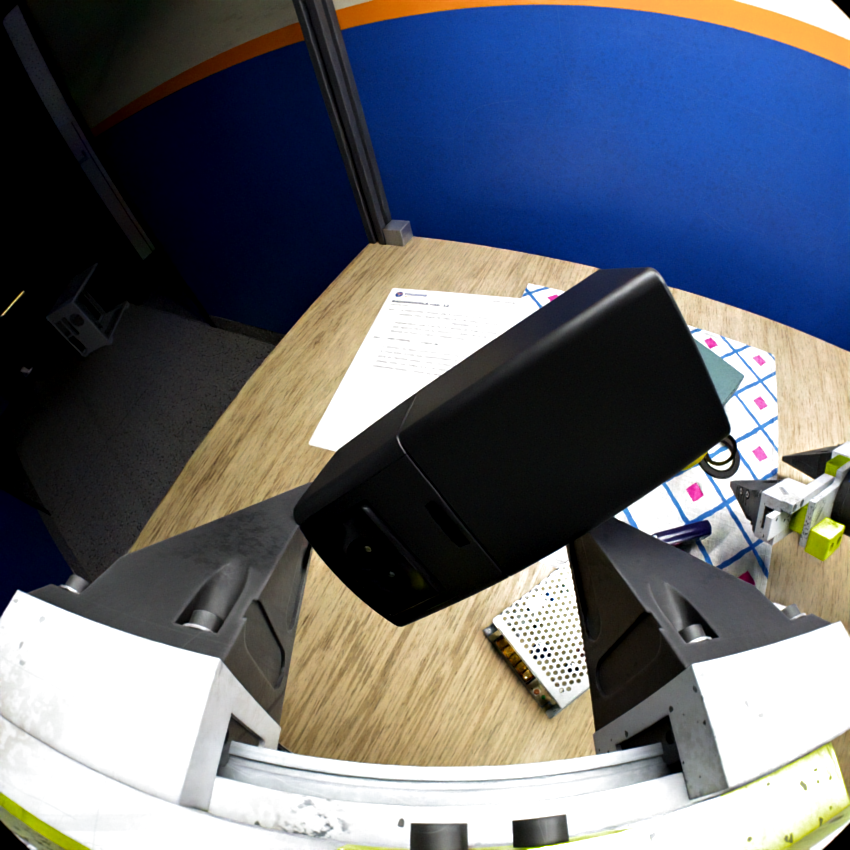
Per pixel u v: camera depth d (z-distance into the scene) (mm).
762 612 56
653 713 51
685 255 587
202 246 1310
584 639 83
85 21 527
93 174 1904
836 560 287
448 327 559
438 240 691
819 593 277
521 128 551
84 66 682
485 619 349
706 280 599
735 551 328
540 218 683
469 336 543
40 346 2435
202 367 1732
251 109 714
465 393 74
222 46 577
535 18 385
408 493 80
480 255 645
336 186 832
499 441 75
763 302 559
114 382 1846
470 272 623
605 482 75
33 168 1358
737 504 352
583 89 449
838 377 399
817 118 284
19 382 2223
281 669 72
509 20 402
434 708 310
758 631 52
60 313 1775
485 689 313
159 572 60
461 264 639
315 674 341
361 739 301
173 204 1157
